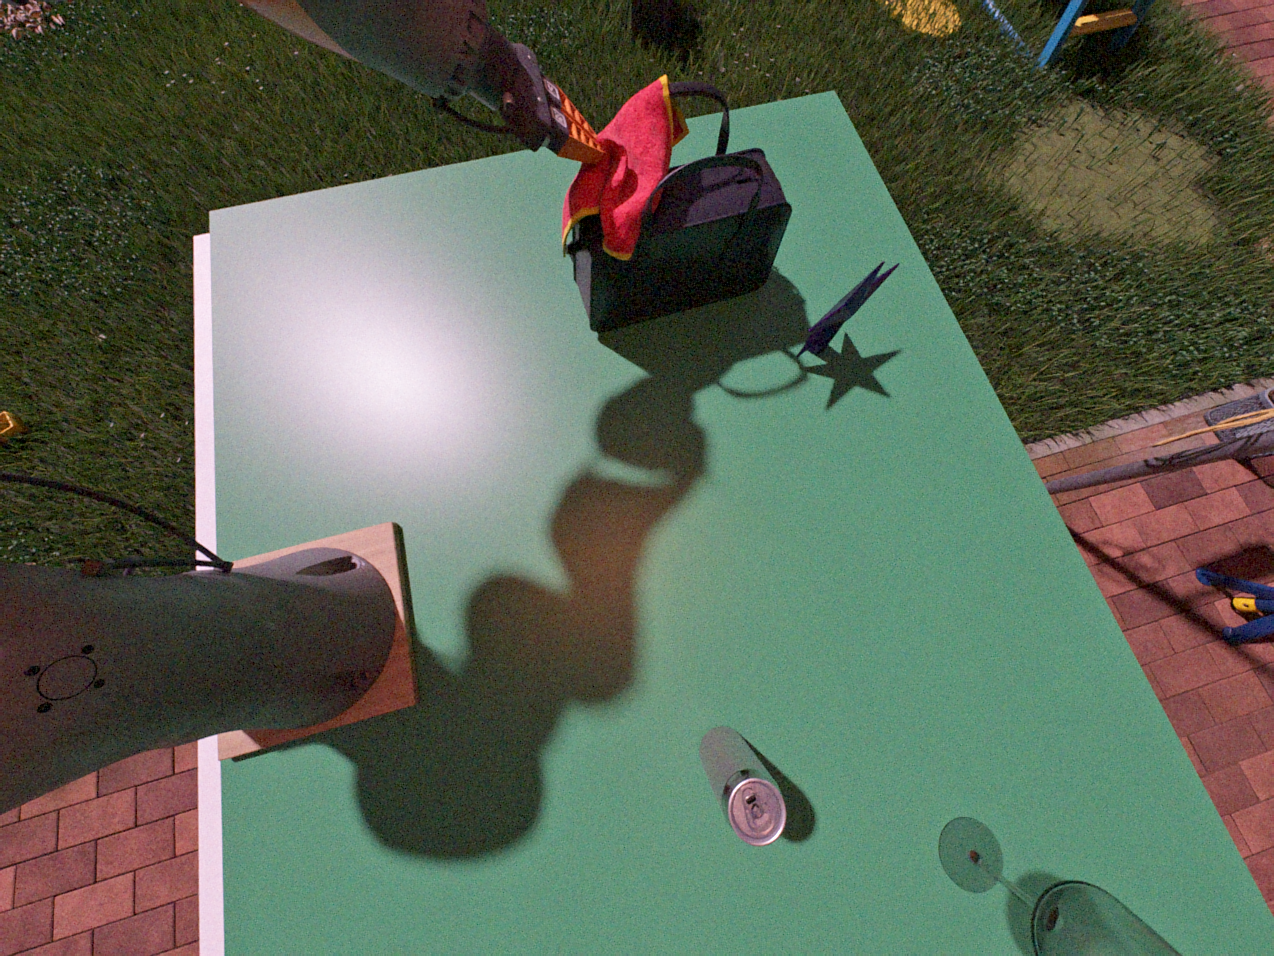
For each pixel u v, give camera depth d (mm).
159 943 1112
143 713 293
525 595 627
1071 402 1481
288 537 645
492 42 385
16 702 232
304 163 1718
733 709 590
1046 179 1798
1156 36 1967
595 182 521
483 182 824
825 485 674
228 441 684
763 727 585
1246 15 2076
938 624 621
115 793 1199
